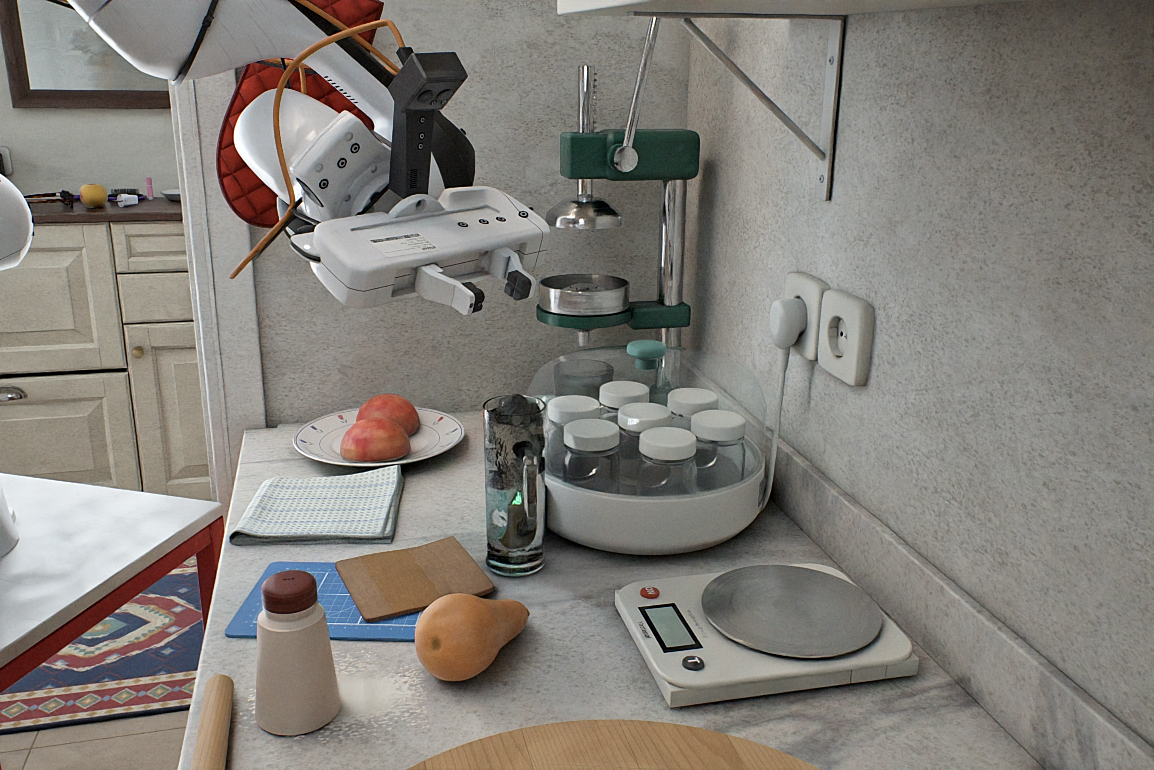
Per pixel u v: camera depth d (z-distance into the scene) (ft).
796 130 3.249
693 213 4.570
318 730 2.499
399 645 2.856
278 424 4.532
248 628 2.915
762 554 3.397
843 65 3.193
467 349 4.655
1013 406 2.489
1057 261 2.311
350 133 2.563
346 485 3.848
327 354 4.514
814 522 3.470
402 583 3.130
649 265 4.740
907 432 2.956
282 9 2.868
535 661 2.787
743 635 2.732
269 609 2.426
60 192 9.834
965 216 2.630
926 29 2.752
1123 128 2.103
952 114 2.660
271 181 2.868
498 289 4.607
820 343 3.352
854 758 2.421
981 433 2.618
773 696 2.648
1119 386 2.152
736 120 4.036
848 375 3.182
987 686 2.584
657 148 4.144
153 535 3.696
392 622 2.950
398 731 2.497
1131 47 2.072
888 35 2.934
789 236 3.633
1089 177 2.201
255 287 4.361
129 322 9.749
